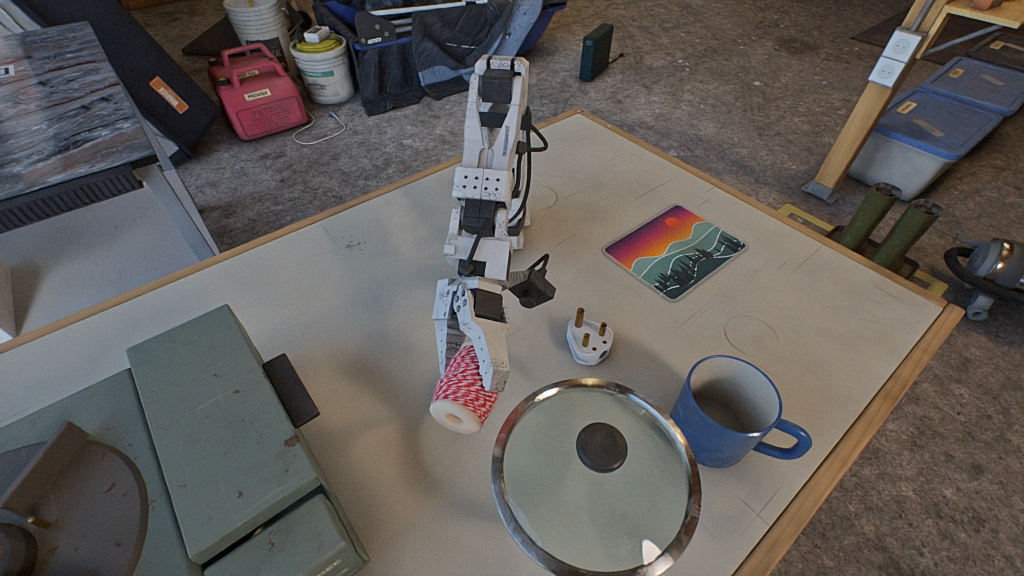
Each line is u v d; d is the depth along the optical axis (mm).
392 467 447
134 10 3851
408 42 2677
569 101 2801
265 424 374
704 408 485
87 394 411
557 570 312
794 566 1144
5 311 1329
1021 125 2636
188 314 574
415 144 2459
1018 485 1279
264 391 394
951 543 1180
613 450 326
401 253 650
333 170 2291
